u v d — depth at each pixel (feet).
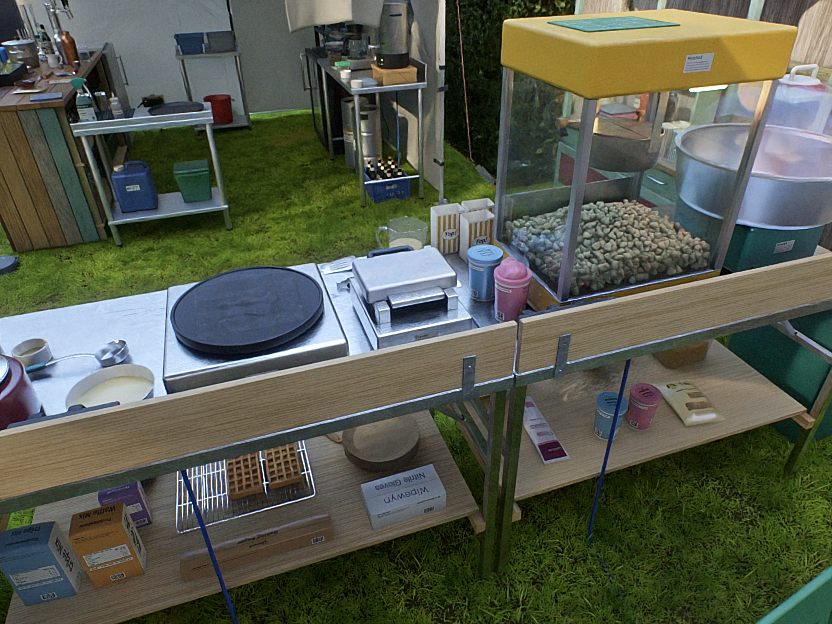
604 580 5.998
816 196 4.988
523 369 4.516
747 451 7.474
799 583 5.919
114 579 4.943
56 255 12.494
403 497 5.402
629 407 6.342
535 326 4.318
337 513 5.537
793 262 4.962
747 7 9.652
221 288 4.736
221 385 3.720
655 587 5.916
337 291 5.635
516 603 5.829
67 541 5.328
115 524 4.648
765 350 7.663
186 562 4.940
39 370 4.671
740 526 6.537
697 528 6.445
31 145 11.478
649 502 6.783
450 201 14.659
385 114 18.398
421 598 5.890
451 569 6.086
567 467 5.966
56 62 14.203
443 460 6.073
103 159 12.755
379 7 11.534
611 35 3.873
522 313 4.567
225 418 3.827
